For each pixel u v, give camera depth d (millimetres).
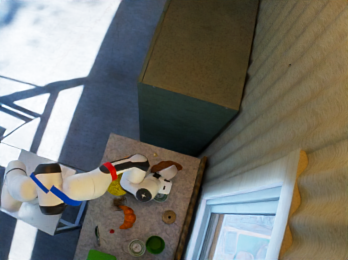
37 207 1625
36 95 2637
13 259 2268
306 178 505
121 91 2716
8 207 1255
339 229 362
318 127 532
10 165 1298
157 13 2950
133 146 1718
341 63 490
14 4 2855
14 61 2697
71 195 1103
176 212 1652
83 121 2620
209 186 1385
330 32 542
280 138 725
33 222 1601
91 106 2659
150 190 1323
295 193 535
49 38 2785
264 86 985
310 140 530
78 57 2761
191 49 1260
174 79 1220
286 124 679
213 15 1314
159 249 1564
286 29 887
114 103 2684
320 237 416
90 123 2622
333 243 381
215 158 1509
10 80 2648
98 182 1185
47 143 2544
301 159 551
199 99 1213
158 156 1718
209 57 1259
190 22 1293
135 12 2931
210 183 1399
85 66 2745
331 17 571
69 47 2778
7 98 2603
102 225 1598
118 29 2867
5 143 2518
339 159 430
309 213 464
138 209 1638
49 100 2637
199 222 1436
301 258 438
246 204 918
